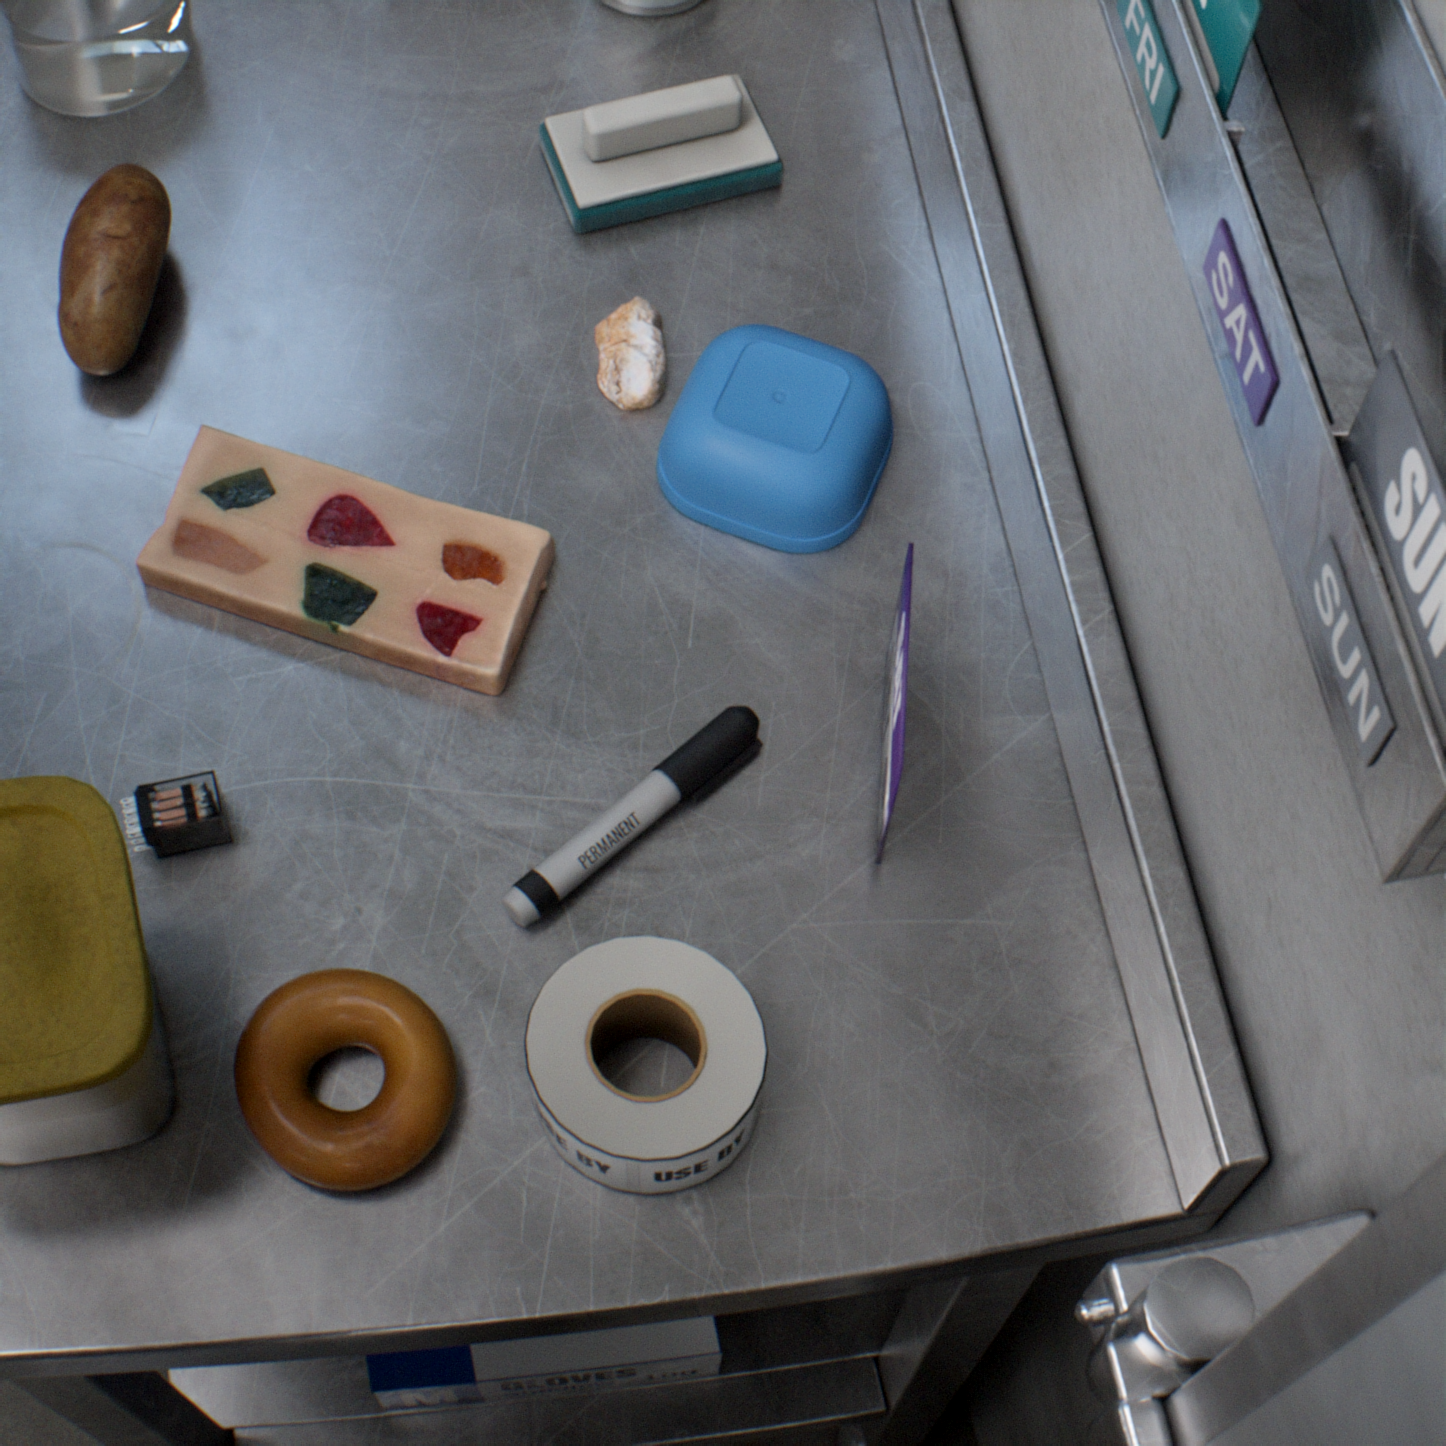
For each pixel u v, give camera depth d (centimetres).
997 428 102.9
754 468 98.1
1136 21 74.1
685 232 110.2
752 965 88.3
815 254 110.9
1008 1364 133.8
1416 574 58.0
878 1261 81.8
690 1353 126.5
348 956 84.6
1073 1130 86.7
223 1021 81.6
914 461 104.8
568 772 91.7
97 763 86.8
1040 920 92.1
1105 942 92.1
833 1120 85.0
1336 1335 48.6
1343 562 61.2
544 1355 124.4
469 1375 122.4
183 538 92.2
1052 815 95.2
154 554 91.4
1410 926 67.2
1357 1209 71.5
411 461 99.1
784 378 100.7
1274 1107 80.6
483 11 116.3
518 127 112.0
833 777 94.2
